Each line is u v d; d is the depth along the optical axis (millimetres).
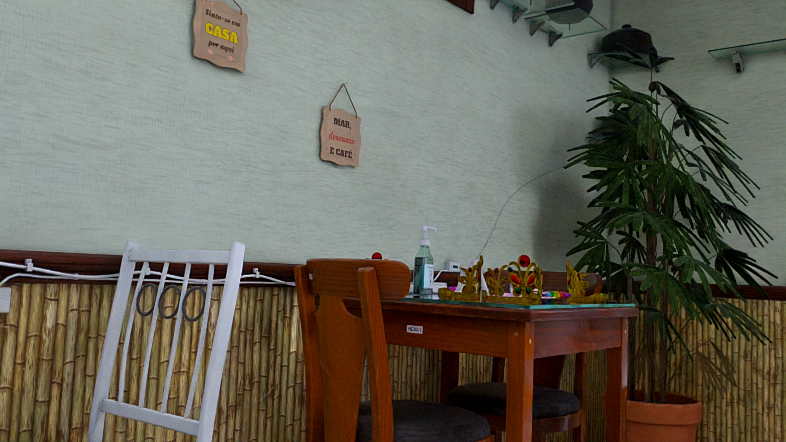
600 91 3701
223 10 1805
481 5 2800
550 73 3257
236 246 1322
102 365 1475
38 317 1445
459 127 2664
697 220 2859
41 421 1446
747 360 3272
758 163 3316
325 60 2111
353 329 1689
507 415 1632
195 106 1752
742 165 3359
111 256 1560
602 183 2764
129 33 1617
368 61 2264
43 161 1462
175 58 1710
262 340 1901
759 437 3215
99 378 1469
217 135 1802
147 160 1647
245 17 1860
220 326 1292
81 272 1503
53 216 1476
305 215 2037
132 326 1606
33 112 1447
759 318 3256
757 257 3286
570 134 3411
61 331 1481
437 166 2550
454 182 2633
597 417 3594
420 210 2466
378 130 2297
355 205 2205
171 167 1697
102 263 1535
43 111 1463
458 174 2654
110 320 1494
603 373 3662
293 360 1987
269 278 1889
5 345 1394
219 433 1787
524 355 1618
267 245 1925
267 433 1909
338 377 1736
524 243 3040
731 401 3300
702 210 2653
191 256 1400
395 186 2360
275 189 1951
